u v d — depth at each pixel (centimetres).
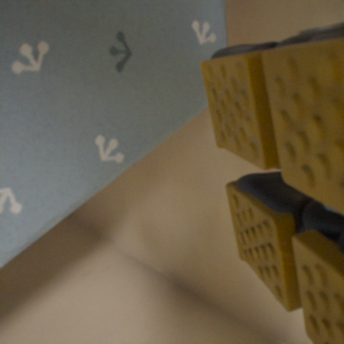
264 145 6.3
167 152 43.6
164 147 43.7
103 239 61.9
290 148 5.2
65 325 44.1
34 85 19.2
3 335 43.2
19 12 18.1
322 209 6.4
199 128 38.6
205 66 8.1
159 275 51.5
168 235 48.3
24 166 19.7
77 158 21.5
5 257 20.1
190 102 25.6
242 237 8.7
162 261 51.2
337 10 25.2
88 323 44.1
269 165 6.4
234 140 7.3
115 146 22.8
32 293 50.3
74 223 68.1
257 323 40.6
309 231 6.0
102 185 23.0
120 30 21.6
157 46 23.2
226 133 7.7
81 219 67.2
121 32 21.6
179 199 44.5
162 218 48.2
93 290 49.8
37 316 45.9
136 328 42.6
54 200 21.1
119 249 58.6
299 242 5.8
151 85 23.5
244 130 6.6
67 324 44.2
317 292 5.6
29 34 18.6
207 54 25.7
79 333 42.6
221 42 26.3
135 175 49.9
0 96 18.3
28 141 19.6
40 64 19.2
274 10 28.7
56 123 20.3
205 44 25.5
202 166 39.9
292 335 37.2
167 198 46.2
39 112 19.7
